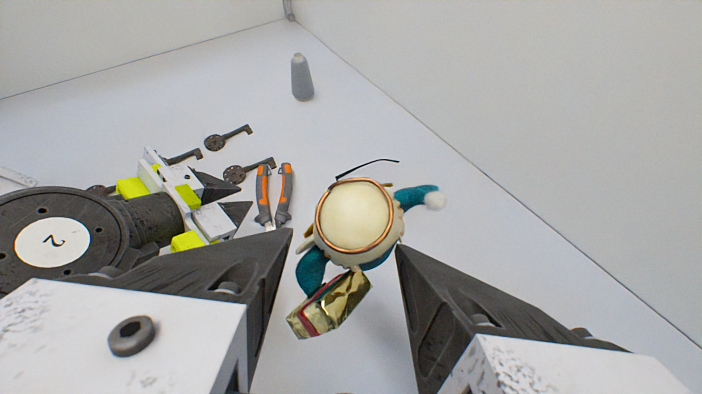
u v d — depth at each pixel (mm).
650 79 265
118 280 55
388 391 313
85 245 139
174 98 630
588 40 290
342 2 615
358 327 351
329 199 82
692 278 312
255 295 59
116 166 509
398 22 502
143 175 275
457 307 67
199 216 262
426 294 80
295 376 321
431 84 507
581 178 362
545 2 305
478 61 406
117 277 56
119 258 150
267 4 813
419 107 565
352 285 99
